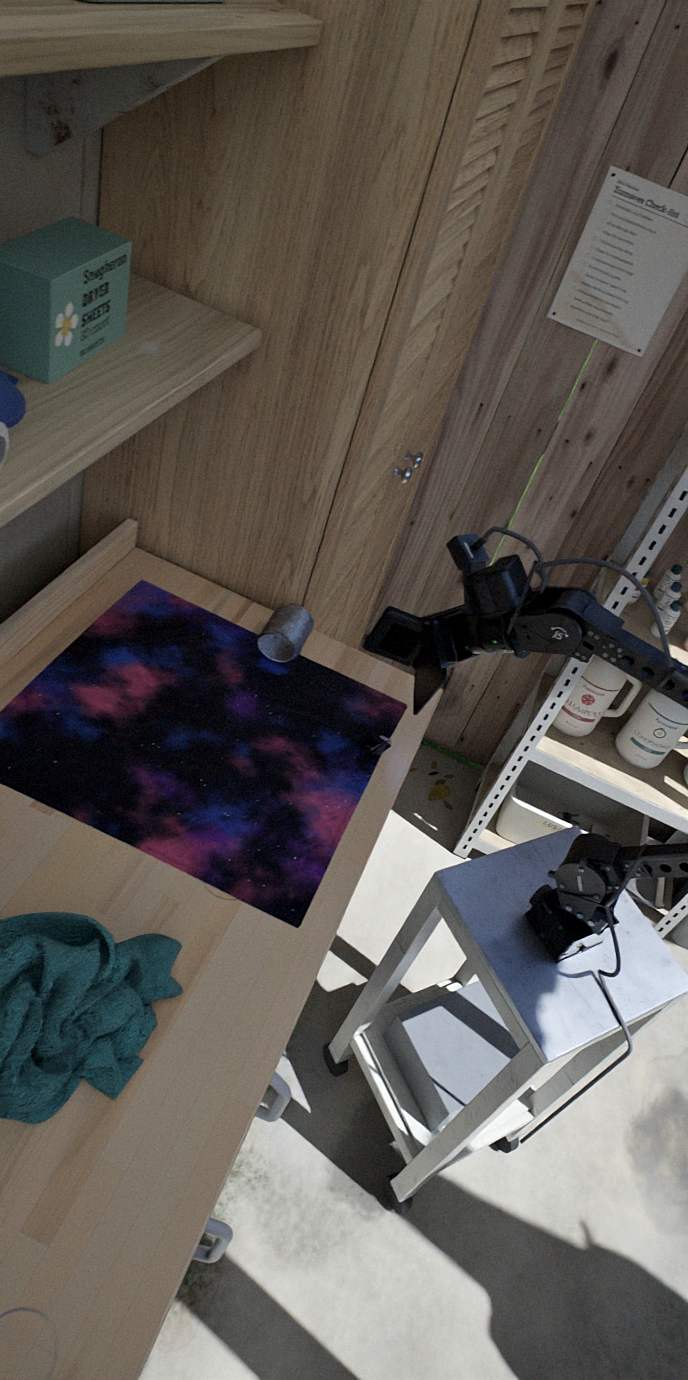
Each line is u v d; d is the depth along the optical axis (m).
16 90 0.926
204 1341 1.477
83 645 1.266
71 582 1.290
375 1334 1.551
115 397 0.929
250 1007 0.955
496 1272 1.674
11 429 0.834
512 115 1.197
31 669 1.207
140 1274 0.759
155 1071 0.880
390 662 2.493
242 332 1.130
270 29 0.825
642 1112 1.991
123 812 1.085
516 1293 1.659
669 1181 1.895
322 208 1.050
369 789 1.226
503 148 1.238
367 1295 1.588
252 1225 1.615
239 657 1.339
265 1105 1.772
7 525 1.281
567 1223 1.774
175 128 1.053
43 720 1.150
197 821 1.106
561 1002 1.252
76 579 1.301
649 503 1.899
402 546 2.245
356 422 1.212
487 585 1.058
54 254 0.877
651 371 1.785
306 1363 1.495
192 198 1.096
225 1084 0.890
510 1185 1.795
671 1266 1.773
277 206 1.067
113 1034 0.871
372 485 1.474
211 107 1.025
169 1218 0.793
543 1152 1.862
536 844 1.453
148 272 1.175
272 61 0.975
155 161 1.084
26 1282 0.734
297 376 1.193
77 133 0.946
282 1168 1.697
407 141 0.977
